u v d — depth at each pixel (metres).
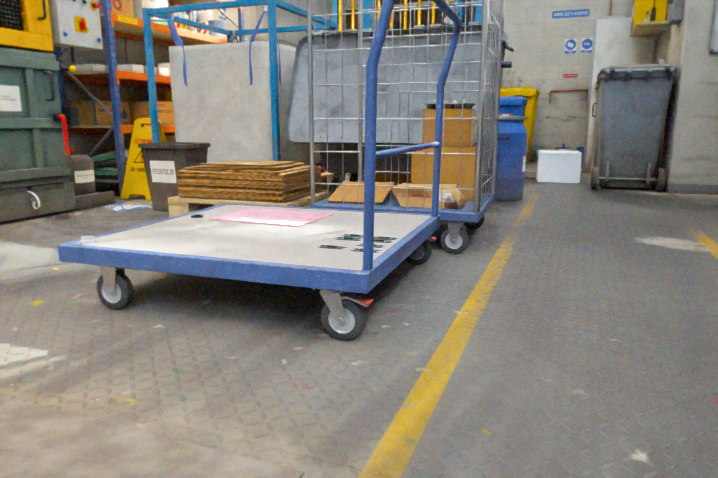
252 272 1.488
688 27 4.311
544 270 2.192
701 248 2.570
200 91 3.867
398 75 3.341
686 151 4.476
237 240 1.777
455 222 2.431
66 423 1.062
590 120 6.229
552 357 1.382
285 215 2.226
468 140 2.681
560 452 0.985
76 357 1.383
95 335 1.526
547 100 8.107
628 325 1.599
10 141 3.177
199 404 1.153
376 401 1.165
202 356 1.389
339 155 3.718
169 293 1.900
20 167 3.246
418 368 1.321
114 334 1.533
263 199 3.064
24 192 3.276
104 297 1.734
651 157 4.644
